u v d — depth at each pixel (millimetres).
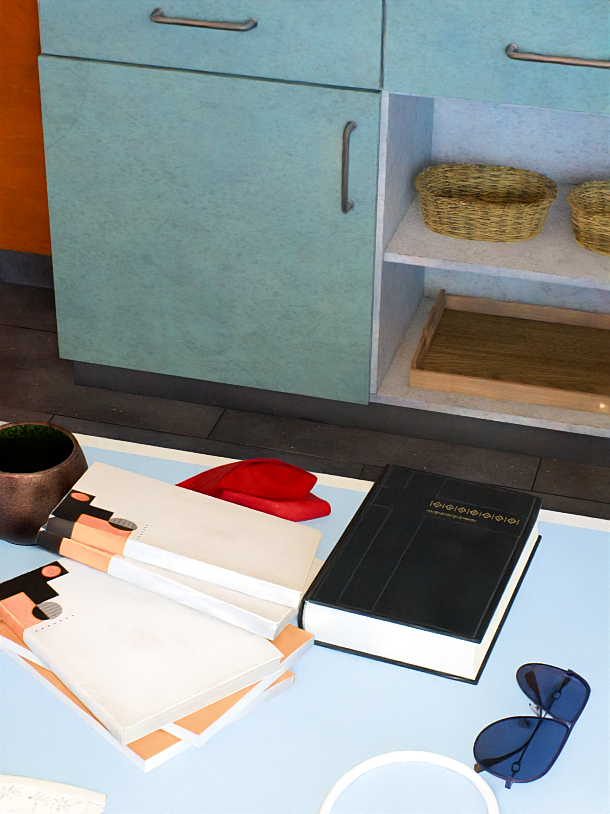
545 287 3205
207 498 1434
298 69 2661
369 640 1314
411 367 2963
